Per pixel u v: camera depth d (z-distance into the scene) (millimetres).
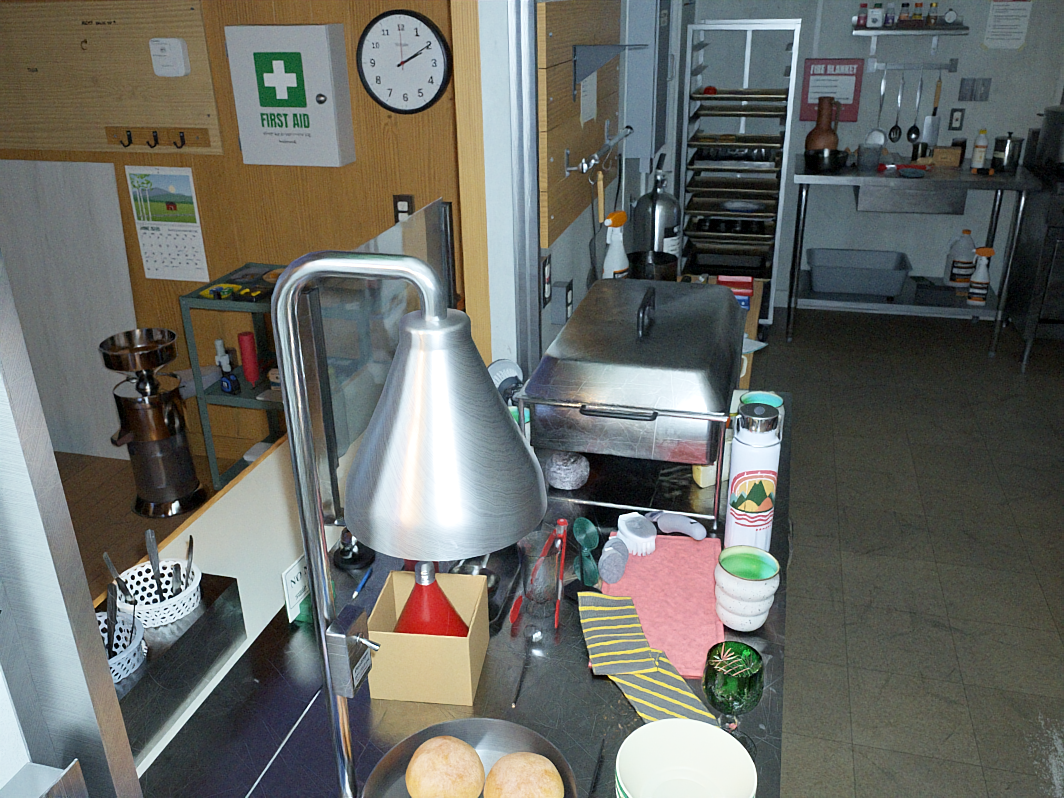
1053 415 4101
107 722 770
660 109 3335
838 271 4888
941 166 4732
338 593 1435
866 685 2552
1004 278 4570
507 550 1540
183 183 3398
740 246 5390
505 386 2030
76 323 3708
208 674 1255
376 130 3127
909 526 3290
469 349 763
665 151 4583
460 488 751
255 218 3384
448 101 3022
